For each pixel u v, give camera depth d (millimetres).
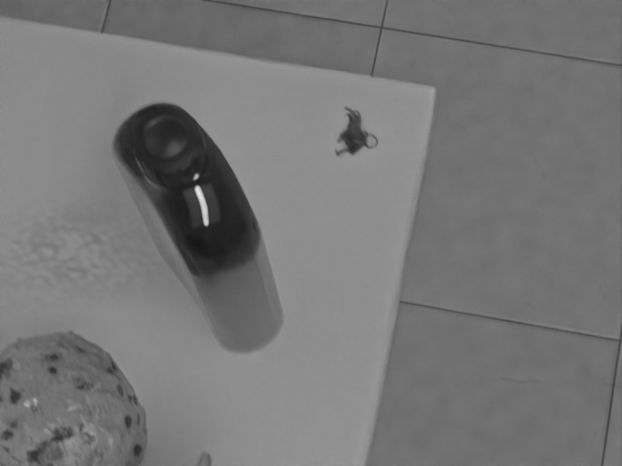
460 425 1627
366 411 883
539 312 1660
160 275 916
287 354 896
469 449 1618
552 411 1626
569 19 1765
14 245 927
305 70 952
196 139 710
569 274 1671
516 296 1667
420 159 930
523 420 1625
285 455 878
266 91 949
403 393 1641
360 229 918
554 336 1651
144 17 1796
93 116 950
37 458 791
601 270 1671
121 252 922
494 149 1721
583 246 1680
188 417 888
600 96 1734
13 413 795
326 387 889
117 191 934
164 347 902
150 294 912
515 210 1697
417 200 931
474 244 1688
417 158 930
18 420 794
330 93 946
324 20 1782
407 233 916
